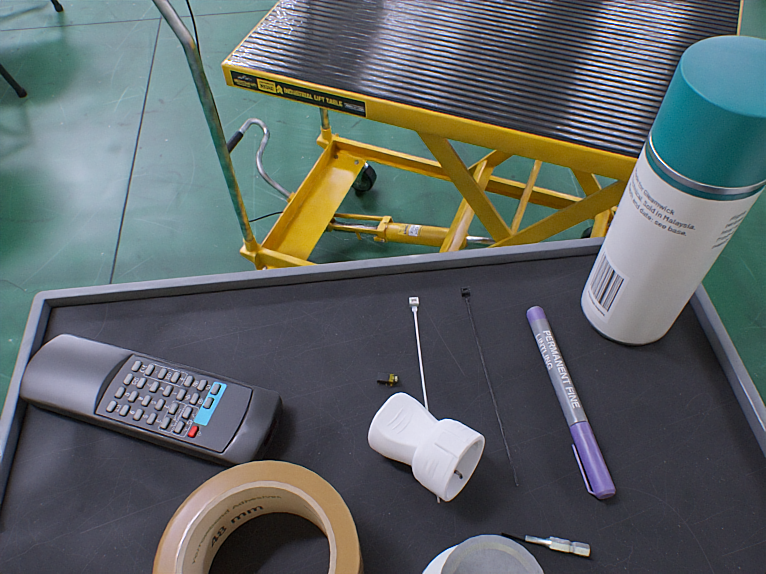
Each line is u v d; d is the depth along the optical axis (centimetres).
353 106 87.5
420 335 44.3
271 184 145.5
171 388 40.1
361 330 44.7
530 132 80.4
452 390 41.7
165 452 39.6
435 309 45.6
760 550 35.4
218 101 187.7
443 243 126.9
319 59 90.9
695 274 36.6
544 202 145.0
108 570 35.4
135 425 38.8
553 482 37.9
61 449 39.8
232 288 47.2
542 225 97.3
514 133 80.7
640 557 35.3
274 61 90.8
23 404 41.6
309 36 94.3
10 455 39.5
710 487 37.5
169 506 37.5
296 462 39.0
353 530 31.8
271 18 97.5
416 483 38.0
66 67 199.6
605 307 41.7
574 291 46.3
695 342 43.5
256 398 39.6
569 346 43.5
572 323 44.7
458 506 37.2
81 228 158.2
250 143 176.1
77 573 35.4
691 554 35.3
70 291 46.0
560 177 165.5
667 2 97.9
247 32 209.4
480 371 42.5
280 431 40.2
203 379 40.6
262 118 182.6
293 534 36.4
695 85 28.4
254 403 39.3
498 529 36.3
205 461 39.1
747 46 30.1
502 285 46.8
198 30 210.7
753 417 39.6
